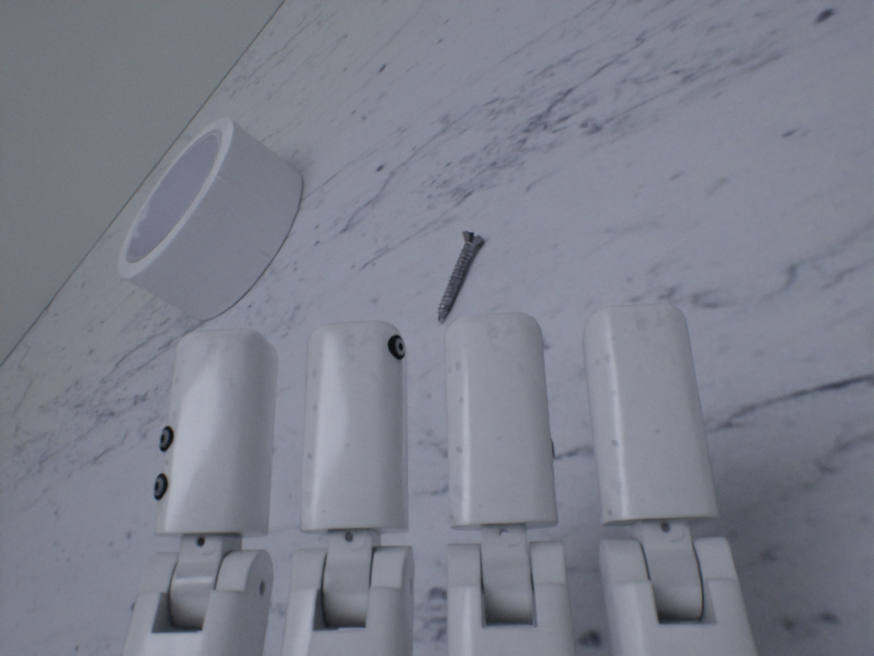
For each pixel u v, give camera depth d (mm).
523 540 86
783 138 164
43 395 522
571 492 157
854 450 121
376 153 321
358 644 79
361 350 95
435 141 286
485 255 223
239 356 97
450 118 287
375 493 88
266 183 340
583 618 140
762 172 164
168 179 389
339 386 93
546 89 247
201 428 93
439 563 173
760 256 153
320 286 293
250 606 86
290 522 225
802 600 115
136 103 618
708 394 145
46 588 337
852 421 123
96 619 285
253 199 333
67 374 504
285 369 278
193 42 609
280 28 577
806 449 126
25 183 619
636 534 88
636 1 235
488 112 267
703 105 188
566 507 156
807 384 132
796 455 127
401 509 89
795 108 166
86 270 637
